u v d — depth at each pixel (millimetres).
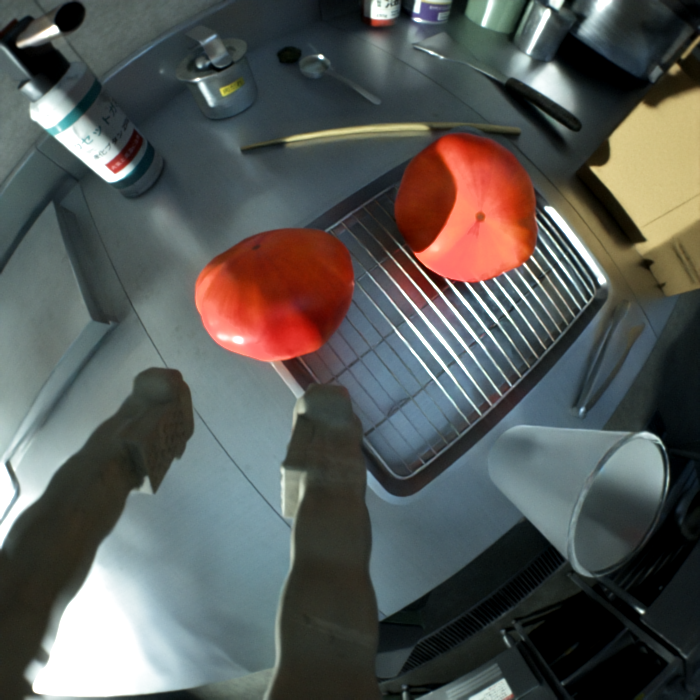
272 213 291
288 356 187
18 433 233
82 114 160
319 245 186
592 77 312
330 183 292
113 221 298
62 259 245
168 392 89
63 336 236
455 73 308
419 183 189
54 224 251
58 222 252
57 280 243
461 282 278
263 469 268
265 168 296
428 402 269
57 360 234
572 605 927
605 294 243
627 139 189
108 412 276
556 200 286
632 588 757
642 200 224
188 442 271
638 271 276
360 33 321
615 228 281
